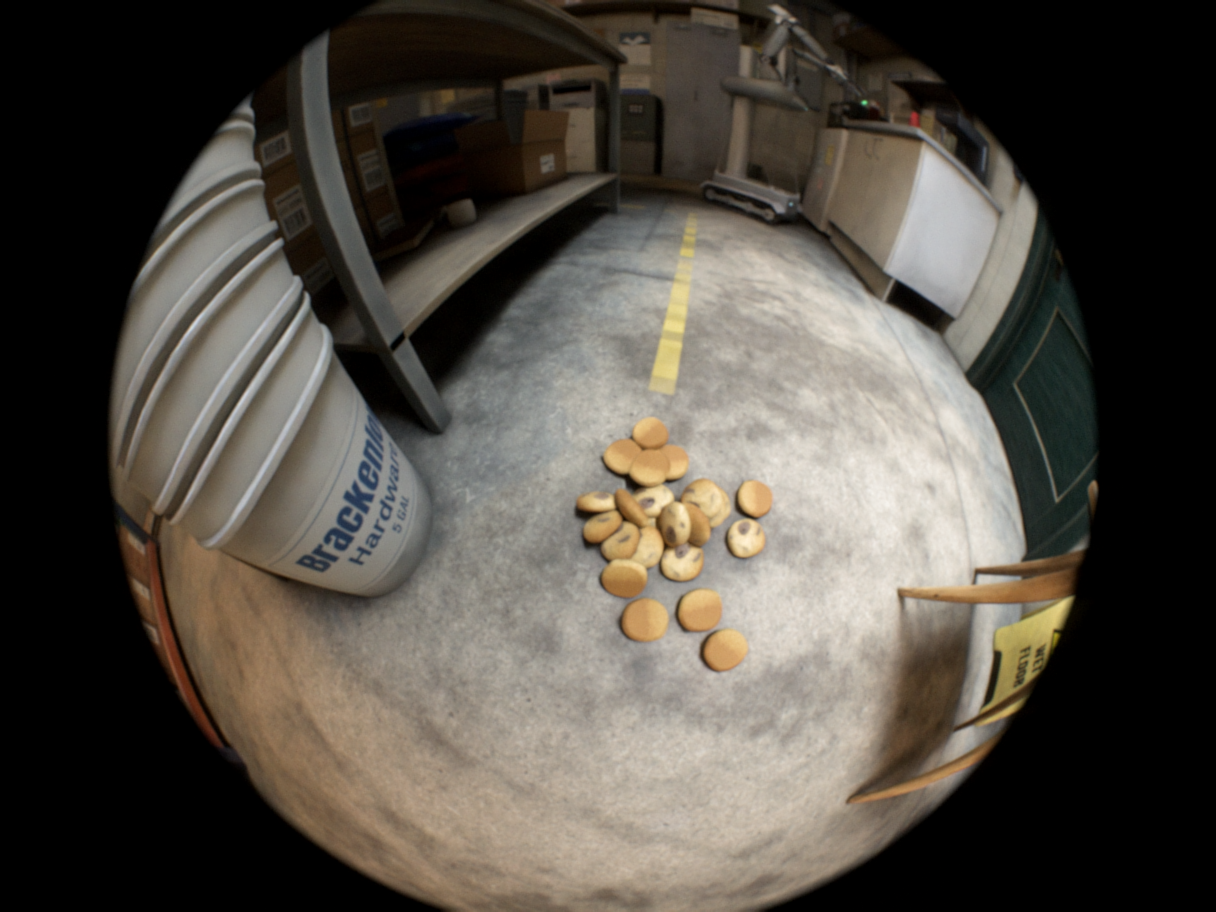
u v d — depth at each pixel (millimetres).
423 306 404
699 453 508
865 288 989
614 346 661
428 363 653
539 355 649
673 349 655
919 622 289
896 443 511
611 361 633
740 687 301
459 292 843
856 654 293
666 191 1686
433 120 654
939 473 457
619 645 347
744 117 991
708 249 1013
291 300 150
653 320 718
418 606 364
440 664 318
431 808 159
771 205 1276
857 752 180
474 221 664
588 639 352
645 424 513
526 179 785
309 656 274
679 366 625
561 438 528
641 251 971
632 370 618
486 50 318
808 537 416
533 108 1687
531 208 699
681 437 526
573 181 961
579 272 872
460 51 272
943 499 418
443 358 659
